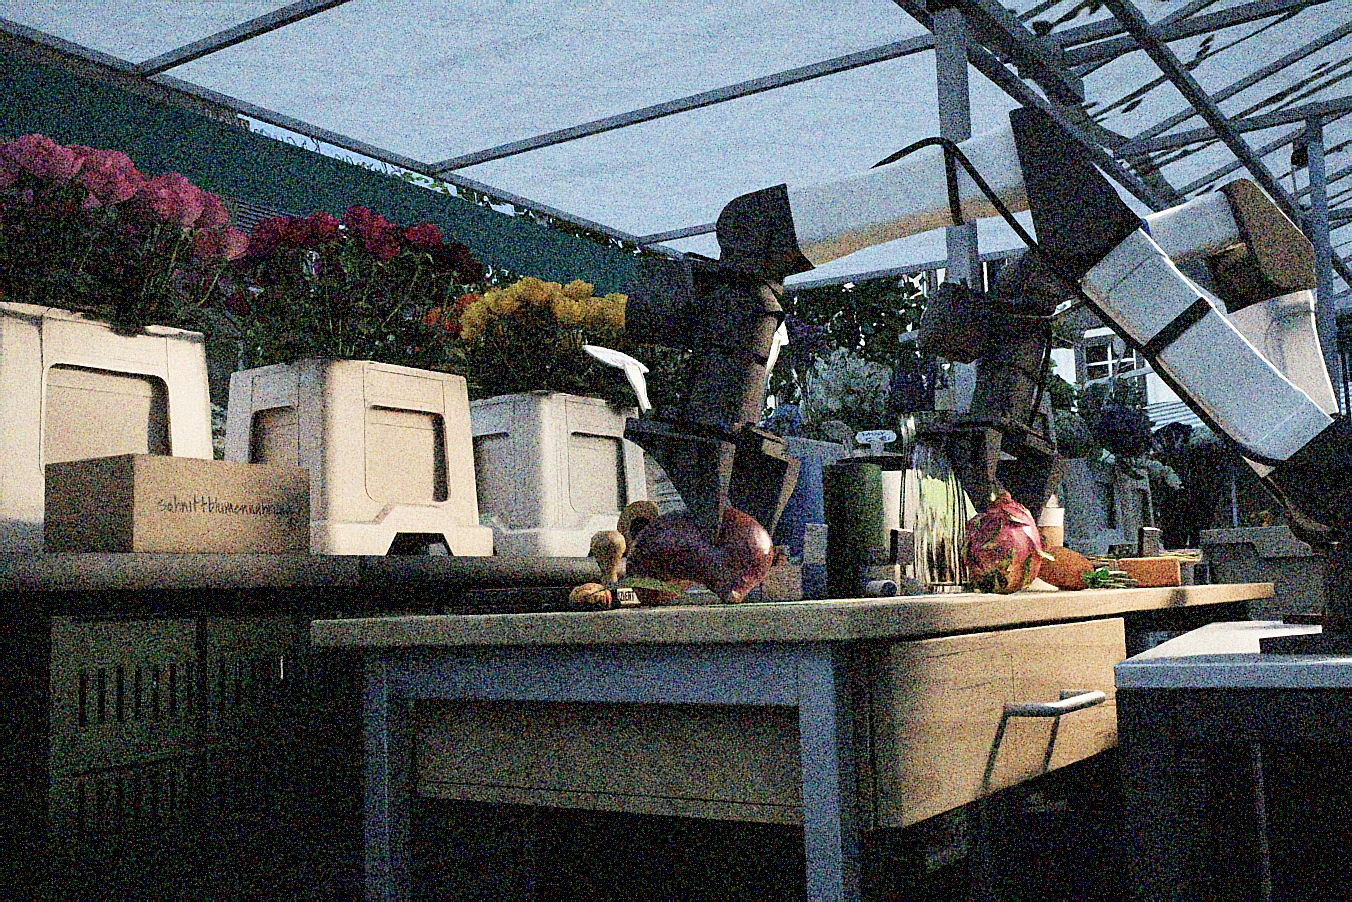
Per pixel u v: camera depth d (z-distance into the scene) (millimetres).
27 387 1300
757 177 5101
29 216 1373
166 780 1147
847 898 782
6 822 1096
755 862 1922
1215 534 3298
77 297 1406
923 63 4032
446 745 1001
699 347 1069
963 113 2436
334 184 4581
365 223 1695
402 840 1004
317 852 1265
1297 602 3214
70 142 3781
